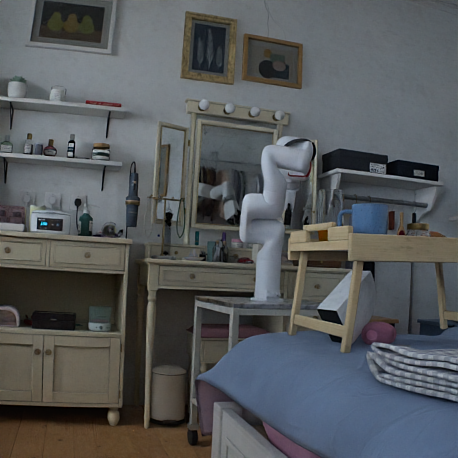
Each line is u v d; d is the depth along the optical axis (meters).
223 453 1.353
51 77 2.723
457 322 2.950
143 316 2.754
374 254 1.104
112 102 2.811
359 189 3.207
